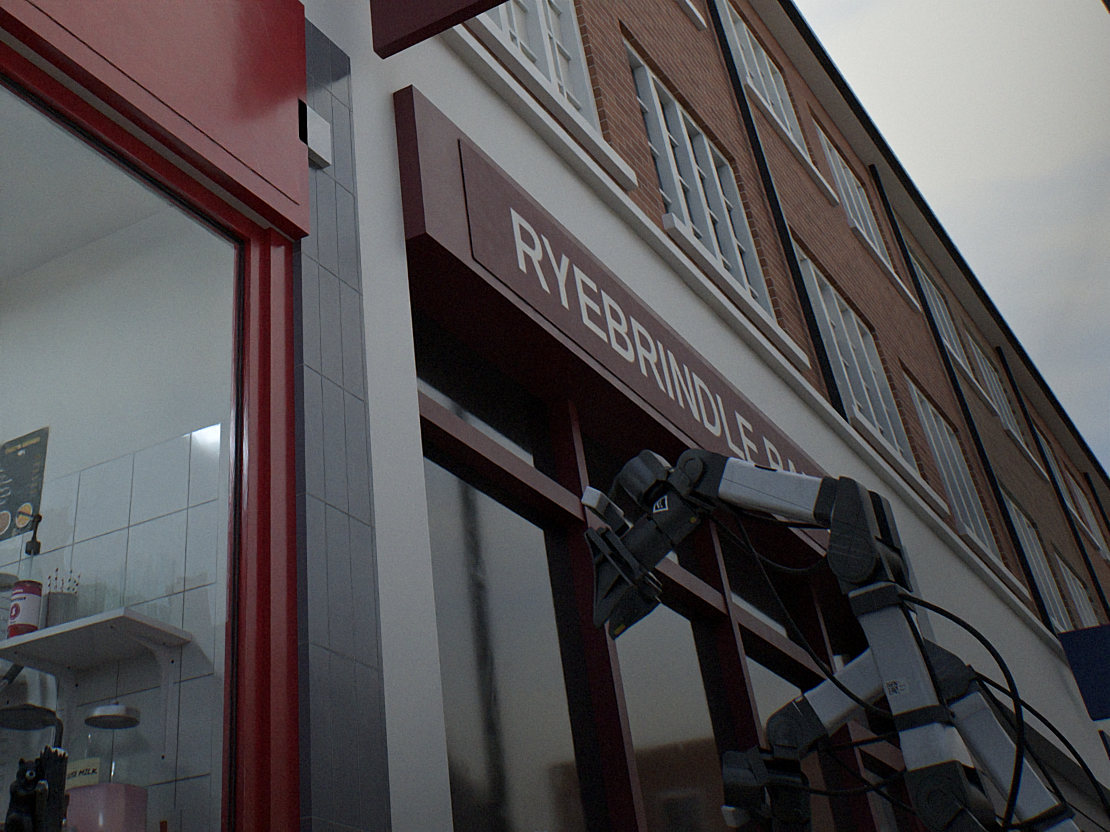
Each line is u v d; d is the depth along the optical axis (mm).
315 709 2752
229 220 3363
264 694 2709
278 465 3058
